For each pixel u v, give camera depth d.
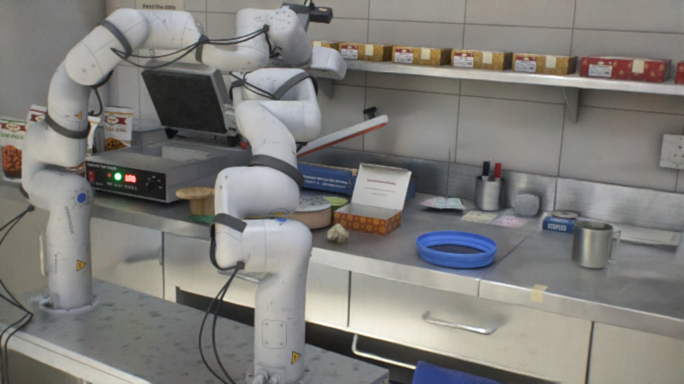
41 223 2.256
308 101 1.619
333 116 2.465
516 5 2.135
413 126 2.344
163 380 1.489
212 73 2.225
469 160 2.281
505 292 1.608
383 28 2.330
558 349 1.598
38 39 2.583
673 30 1.965
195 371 1.529
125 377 1.516
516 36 2.151
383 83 2.364
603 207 2.113
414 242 1.867
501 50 2.177
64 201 1.716
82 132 1.715
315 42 2.263
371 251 1.789
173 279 2.057
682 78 1.815
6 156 2.322
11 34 2.488
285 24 1.703
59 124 1.701
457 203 2.185
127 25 1.622
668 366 1.501
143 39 1.645
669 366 1.500
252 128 1.524
